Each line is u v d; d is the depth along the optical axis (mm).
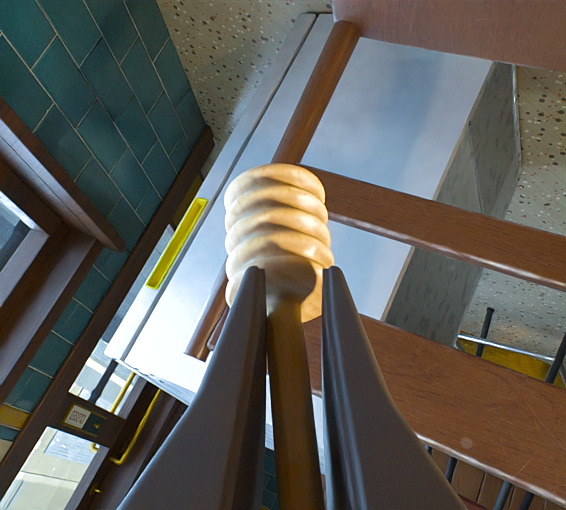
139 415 2685
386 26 687
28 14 1262
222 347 86
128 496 69
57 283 1676
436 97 1143
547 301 2134
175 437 75
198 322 625
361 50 1271
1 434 1657
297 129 672
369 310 977
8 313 1640
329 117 1212
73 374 1858
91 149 1572
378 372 83
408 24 671
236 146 1263
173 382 1038
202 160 2129
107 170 1660
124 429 2594
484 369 551
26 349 1615
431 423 539
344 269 1030
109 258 1815
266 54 1606
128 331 1124
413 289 1068
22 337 1623
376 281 998
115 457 2564
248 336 88
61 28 1351
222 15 1551
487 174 1289
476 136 1162
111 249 1756
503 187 1430
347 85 1237
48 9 1304
